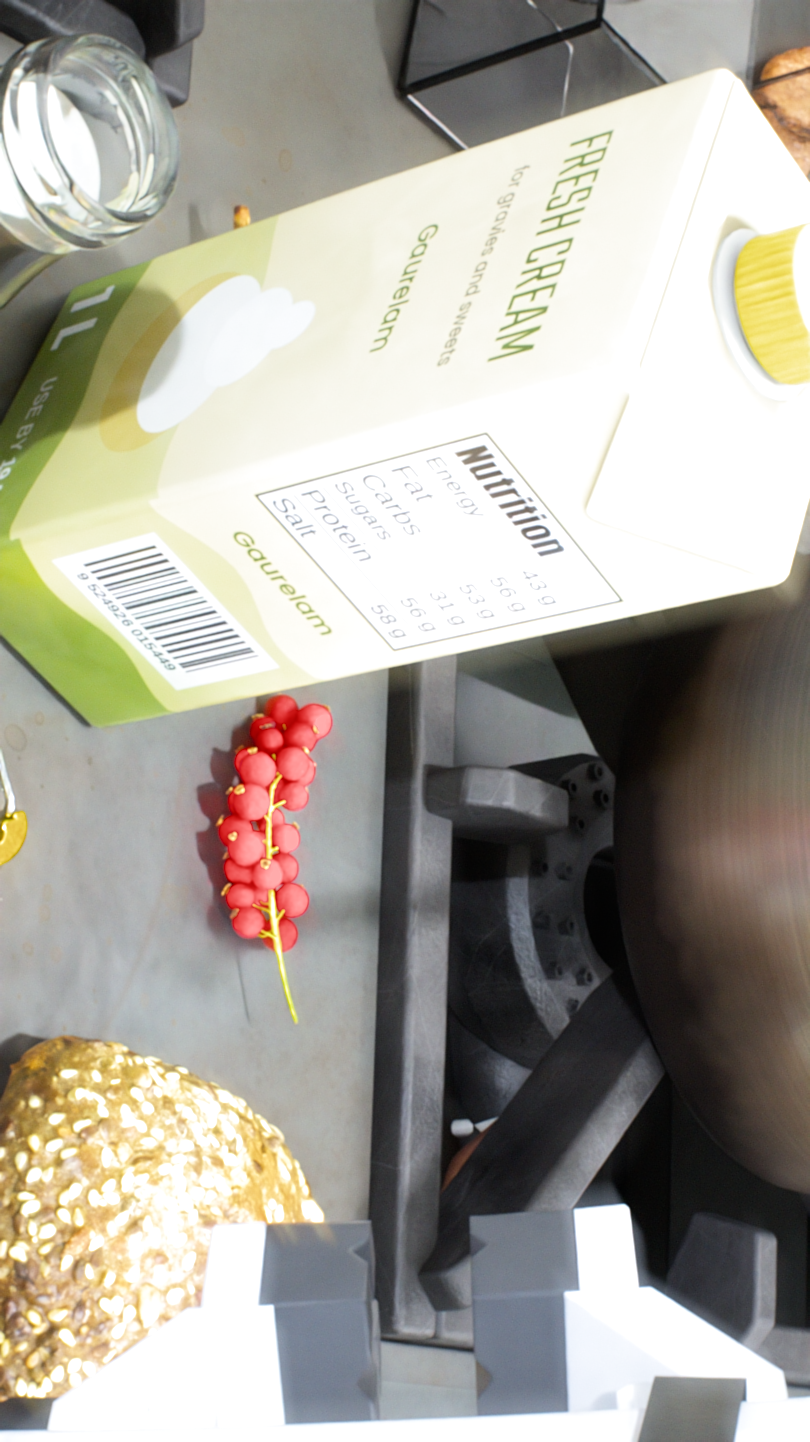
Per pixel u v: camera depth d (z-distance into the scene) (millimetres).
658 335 550
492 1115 915
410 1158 755
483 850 890
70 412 668
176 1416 225
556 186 602
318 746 767
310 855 758
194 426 627
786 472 584
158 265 692
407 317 603
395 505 595
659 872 790
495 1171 781
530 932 877
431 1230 757
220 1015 720
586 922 932
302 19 813
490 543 595
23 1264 624
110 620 658
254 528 615
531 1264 247
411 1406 754
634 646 848
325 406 599
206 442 619
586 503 576
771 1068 782
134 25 737
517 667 2261
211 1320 241
